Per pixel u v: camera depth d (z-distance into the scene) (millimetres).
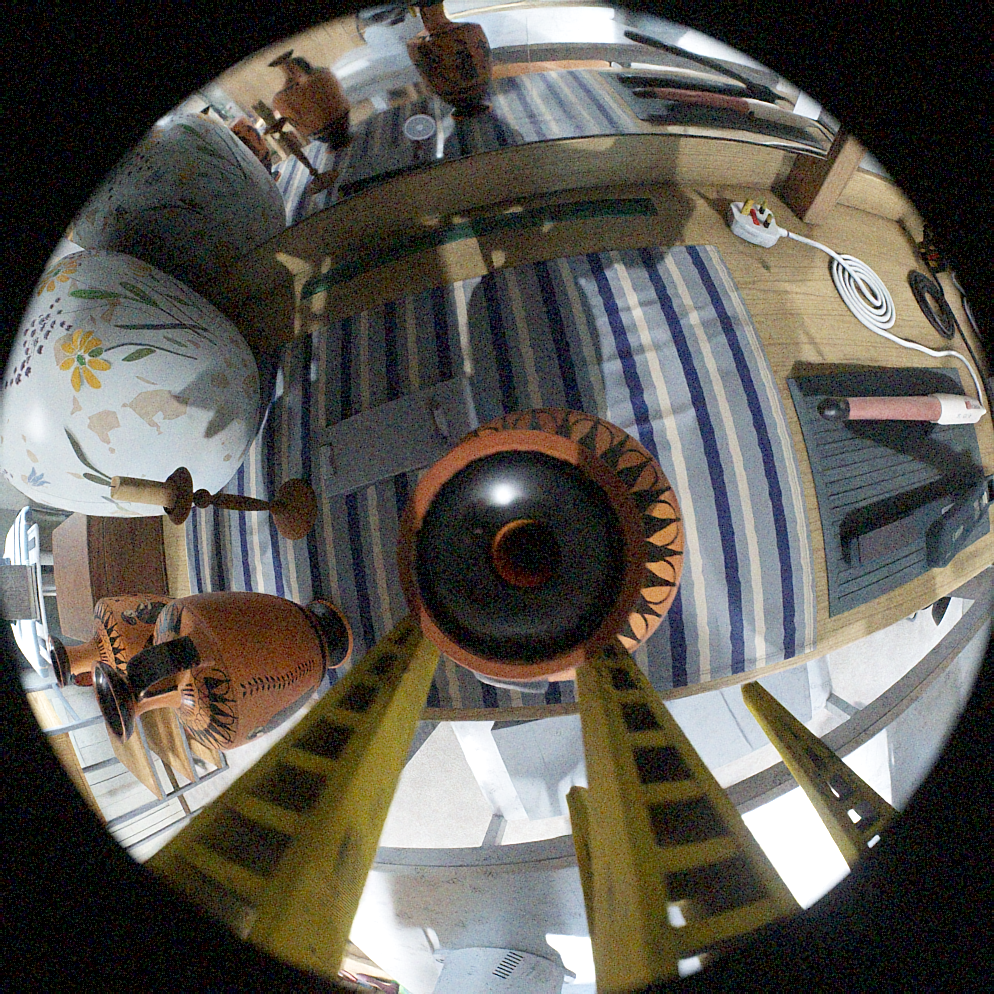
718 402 265
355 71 118
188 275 252
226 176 166
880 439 226
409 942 237
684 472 267
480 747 872
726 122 160
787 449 250
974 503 138
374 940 245
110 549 290
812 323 249
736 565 253
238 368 277
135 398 174
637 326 283
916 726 159
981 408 162
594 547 71
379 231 336
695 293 275
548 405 292
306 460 334
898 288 219
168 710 1016
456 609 73
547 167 275
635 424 278
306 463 333
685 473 267
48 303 89
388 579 306
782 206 258
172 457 225
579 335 292
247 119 124
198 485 273
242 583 341
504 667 65
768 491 252
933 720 151
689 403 270
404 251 335
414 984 223
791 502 246
